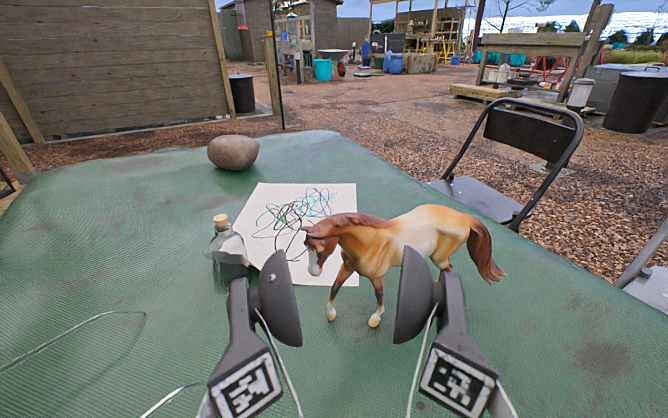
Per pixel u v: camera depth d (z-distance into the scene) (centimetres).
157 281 39.1
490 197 113.2
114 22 318.0
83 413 25.5
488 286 37.0
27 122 317.4
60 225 51.1
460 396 9.1
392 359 29.1
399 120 390.0
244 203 56.7
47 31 298.8
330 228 23.1
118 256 43.7
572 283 35.8
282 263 11.1
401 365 28.6
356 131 348.7
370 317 33.5
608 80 363.9
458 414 9.3
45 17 293.9
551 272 37.3
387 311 34.2
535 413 24.8
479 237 31.1
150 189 62.7
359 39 1870.4
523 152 280.8
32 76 308.4
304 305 35.2
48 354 30.3
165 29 339.5
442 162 261.9
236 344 9.1
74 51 314.1
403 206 54.3
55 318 34.2
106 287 38.3
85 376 28.3
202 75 376.3
